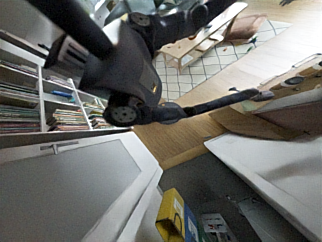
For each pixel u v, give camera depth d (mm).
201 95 1208
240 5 826
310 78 437
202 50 1163
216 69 1188
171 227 828
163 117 272
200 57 1318
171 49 1060
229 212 865
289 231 497
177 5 1180
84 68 203
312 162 297
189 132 1173
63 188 457
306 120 322
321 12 889
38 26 1667
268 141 509
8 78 797
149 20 232
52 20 116
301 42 904
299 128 375
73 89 1191
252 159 444
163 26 256
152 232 733
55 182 456
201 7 283
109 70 161
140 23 224
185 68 1386
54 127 666
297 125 367
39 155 496
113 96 189
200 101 1197
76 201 449
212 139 1024
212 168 992
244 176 368
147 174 918
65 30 125
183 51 983
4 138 451
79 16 114
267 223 571
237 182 886
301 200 229
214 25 893
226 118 730
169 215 768
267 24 1051
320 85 415
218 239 783
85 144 738
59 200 416
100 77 165
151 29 238
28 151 478
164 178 1184
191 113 340
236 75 1084
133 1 1171
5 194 343
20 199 355
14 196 352
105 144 899
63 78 1344
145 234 690
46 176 453
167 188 1143
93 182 563
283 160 356
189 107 351
